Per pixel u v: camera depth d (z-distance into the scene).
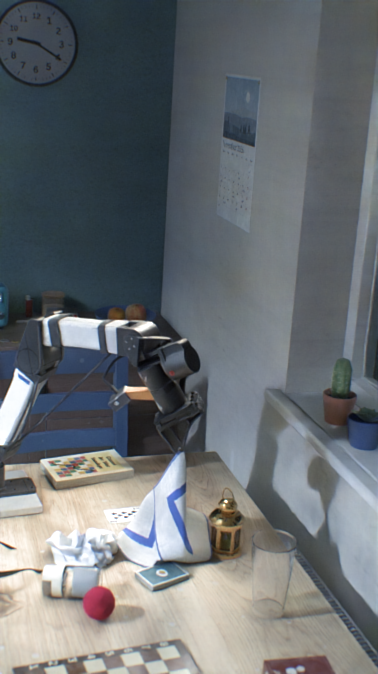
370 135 2.241
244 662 1.627
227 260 2.812
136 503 2.168
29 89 3.198
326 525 2.182
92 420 3.190
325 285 2.344
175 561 1.933
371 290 2.325
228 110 2.764
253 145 2.573
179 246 3.307
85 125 3.288
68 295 3.451
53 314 1.965
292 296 2.341
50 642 1.648
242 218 2.673
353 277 2.347
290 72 2.316
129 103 3.309
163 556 1.890
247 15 2.594
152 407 3.240
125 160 3.364
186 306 3.243
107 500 2.174
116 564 1.908
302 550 2.322
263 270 2.528
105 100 3.282
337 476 2.118
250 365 2.645
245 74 2.622
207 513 2.142
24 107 3.211
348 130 2.239
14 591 1.793
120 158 3.357
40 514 2.090
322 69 2.176
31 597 1.777
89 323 1.892
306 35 2.218
